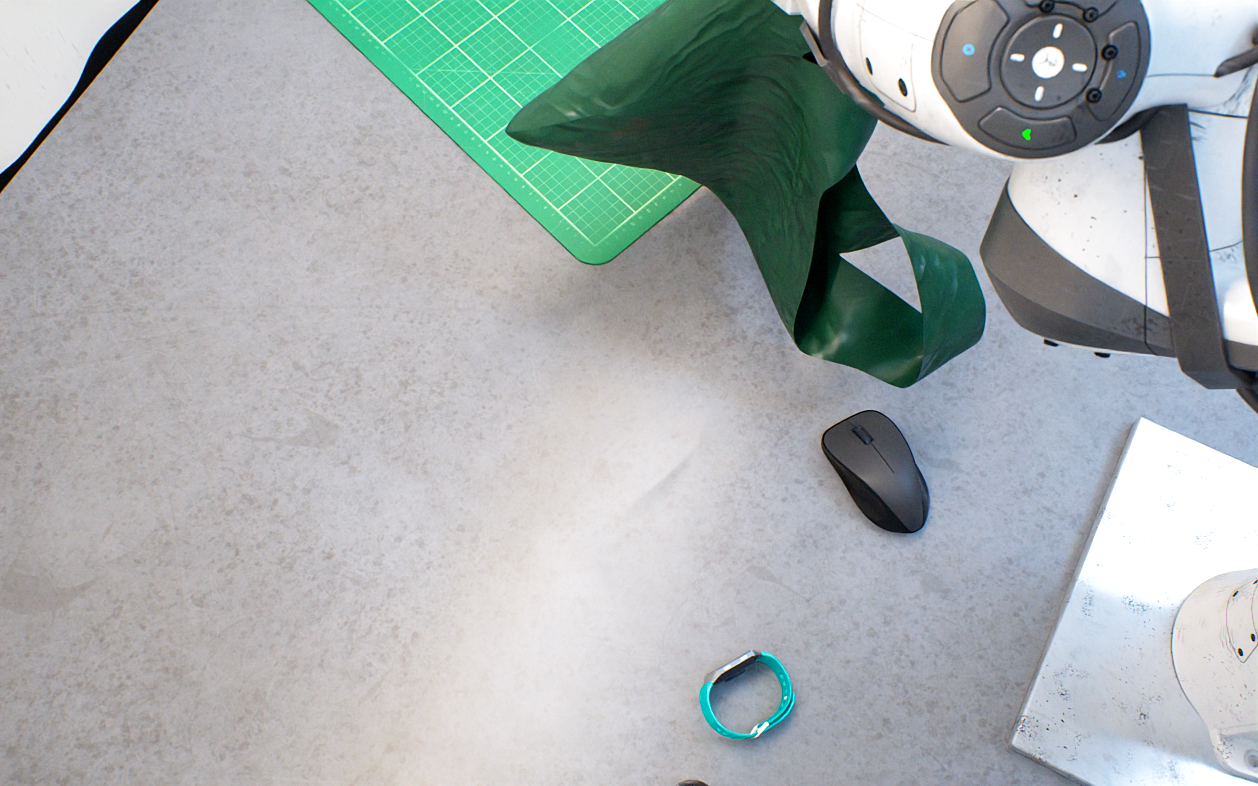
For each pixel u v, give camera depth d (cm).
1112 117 44.5
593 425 108.4
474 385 109.6
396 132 119.1
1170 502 104.8
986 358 111.2
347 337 111.2
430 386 109.6
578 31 123.4
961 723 99.5
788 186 97.0
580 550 104.3
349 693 99.7
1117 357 111.4
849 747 98.7
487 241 114.9
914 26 45.2
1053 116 44.3
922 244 93.9
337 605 102.3
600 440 107.9
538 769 97.8
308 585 102.9
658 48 86.0
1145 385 110.4
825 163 87.9
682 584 103.3
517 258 114.3
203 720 98.9
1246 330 49.6
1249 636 91.1
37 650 100.7
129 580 102.9
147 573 103.1
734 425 108.6
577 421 108.5
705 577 103.5
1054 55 43.6
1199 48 45.8
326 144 118.5
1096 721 98.1
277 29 123.3
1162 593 101.9
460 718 99.1
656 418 108.7
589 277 113.7
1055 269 52.2
